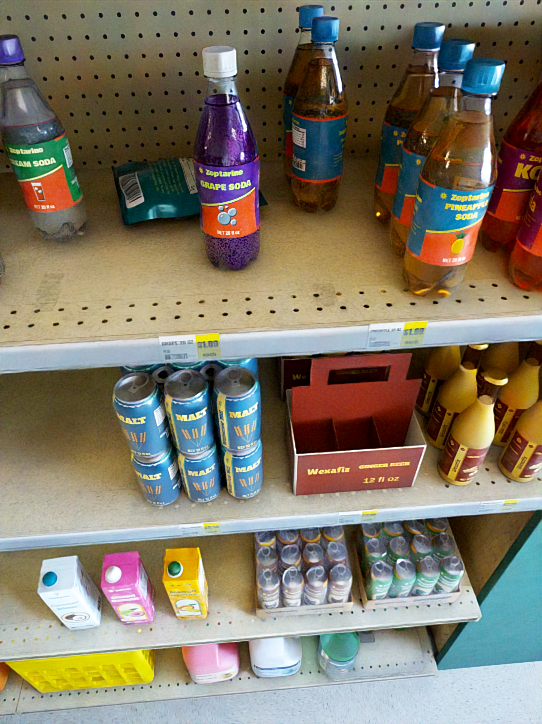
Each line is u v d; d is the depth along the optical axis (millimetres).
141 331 525
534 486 817
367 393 754
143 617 1127
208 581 1222
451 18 740
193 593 1050
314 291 572
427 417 926
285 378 917
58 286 587
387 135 603
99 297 570
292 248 642
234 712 1531
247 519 783
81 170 831
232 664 1398
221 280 591
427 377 870
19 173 590
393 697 1553
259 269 607
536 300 554
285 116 705
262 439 895
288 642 1424
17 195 766
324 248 640
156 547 1285
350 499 805
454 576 1096
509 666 1610
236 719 1518
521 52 778
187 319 538
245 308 551
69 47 729
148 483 746
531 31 759
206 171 518
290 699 1553
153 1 699
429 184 476
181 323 534
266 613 1143
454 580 1102
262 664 1379
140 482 757
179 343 522
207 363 707
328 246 644
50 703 1428
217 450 747
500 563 1121
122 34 756
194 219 702
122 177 689
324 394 748
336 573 1099
